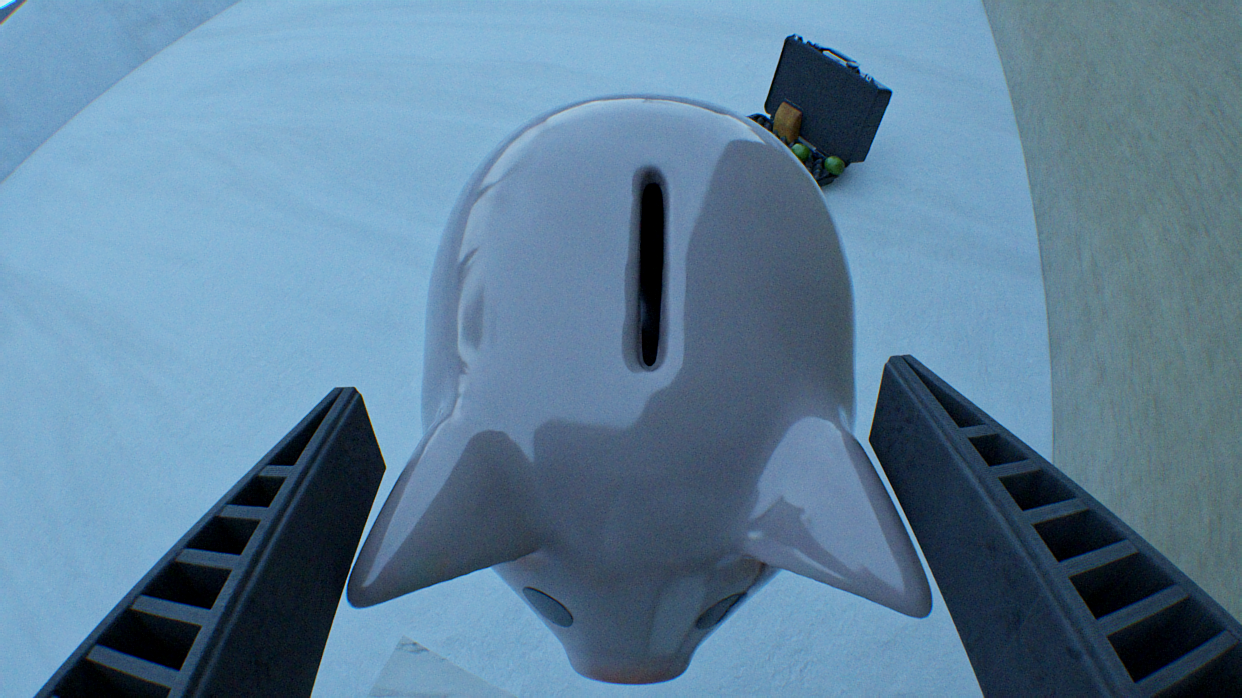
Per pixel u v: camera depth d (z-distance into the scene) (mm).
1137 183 1060
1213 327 683
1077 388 1219
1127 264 1071
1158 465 768
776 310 99
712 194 101
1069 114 1597
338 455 81
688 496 93
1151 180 987
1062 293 1462
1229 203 663
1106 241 1210
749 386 95
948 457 71
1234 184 647
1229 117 657
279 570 61
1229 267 653
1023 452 67
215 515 63
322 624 68
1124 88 1155
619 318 95
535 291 98
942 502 72
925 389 82
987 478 63
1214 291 694
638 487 92
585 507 94
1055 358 1411
